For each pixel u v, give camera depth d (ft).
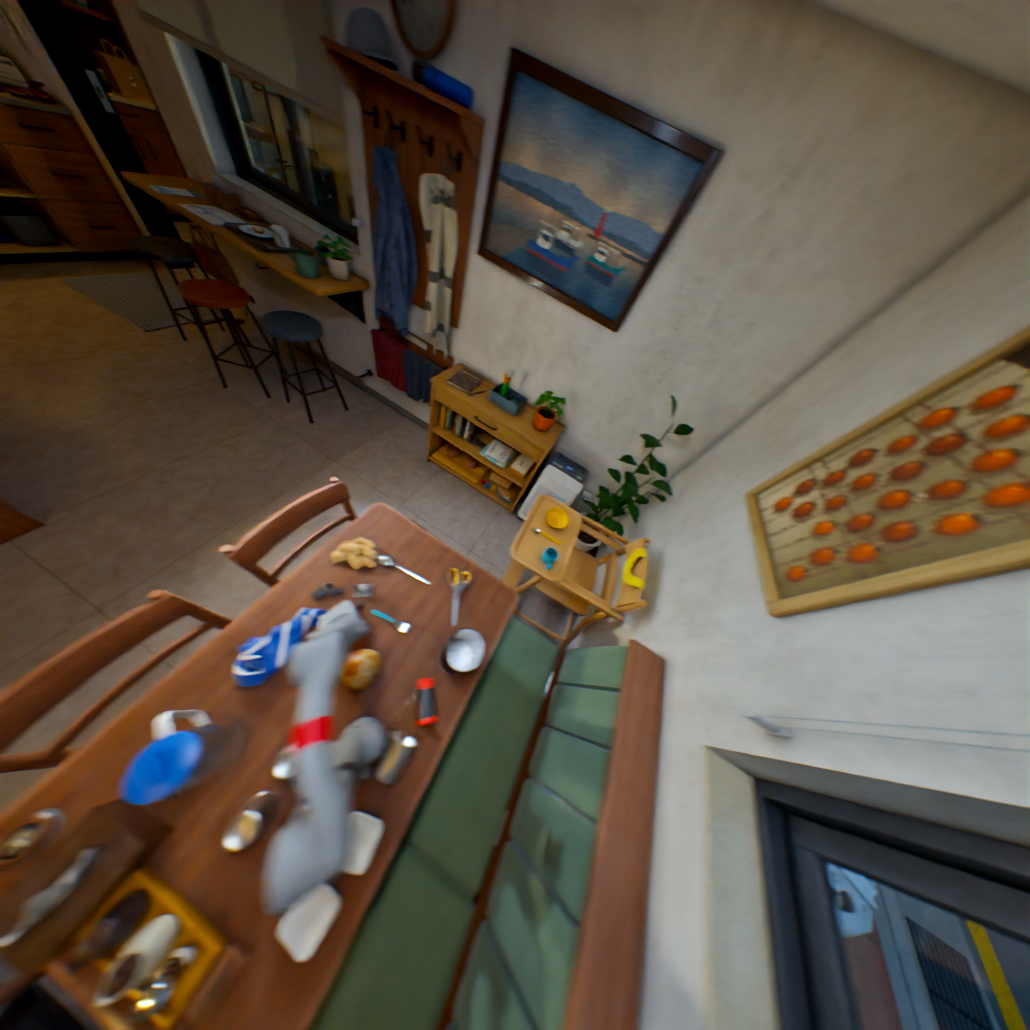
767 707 1.871
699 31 2.480
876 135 2.413
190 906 1.665
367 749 1.949
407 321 5.446
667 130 2.841
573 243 3.793
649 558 4.401
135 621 2.214
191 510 4.947
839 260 2.908
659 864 1.914
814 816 1.731
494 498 6.909
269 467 5.855
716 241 3.212
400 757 2.158
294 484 5.801
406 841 2.623
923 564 1.570
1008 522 1.385
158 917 1.606
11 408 5.041
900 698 1.392
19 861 1.572
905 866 1.423
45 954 1.353
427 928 2.373
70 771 1.808
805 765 1.565
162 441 5.505
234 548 2.656
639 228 3.413
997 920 1.178
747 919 1.596
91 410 5.445
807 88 2.421
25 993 2.356
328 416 7.138
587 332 4.434
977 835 1.234
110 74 8.095
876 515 1.914
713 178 2.945
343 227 5.660
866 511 1.984
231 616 4.265
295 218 5.556
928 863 1.375
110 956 1.496
